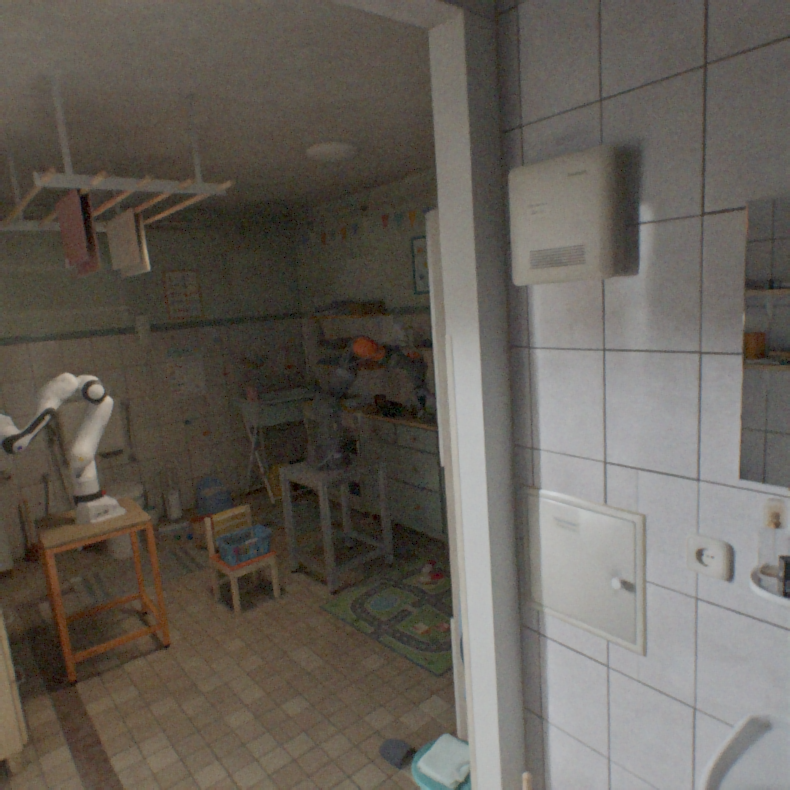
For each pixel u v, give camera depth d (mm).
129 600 3260
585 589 1412
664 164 1114
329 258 5021
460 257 1411
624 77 1144
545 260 1283
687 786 1295
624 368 1245
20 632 3234
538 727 1620
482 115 1349
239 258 5109
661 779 1343
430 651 2781
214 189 2314
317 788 2055
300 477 3425
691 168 1078
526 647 1604
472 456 1492
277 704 2502
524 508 1521
